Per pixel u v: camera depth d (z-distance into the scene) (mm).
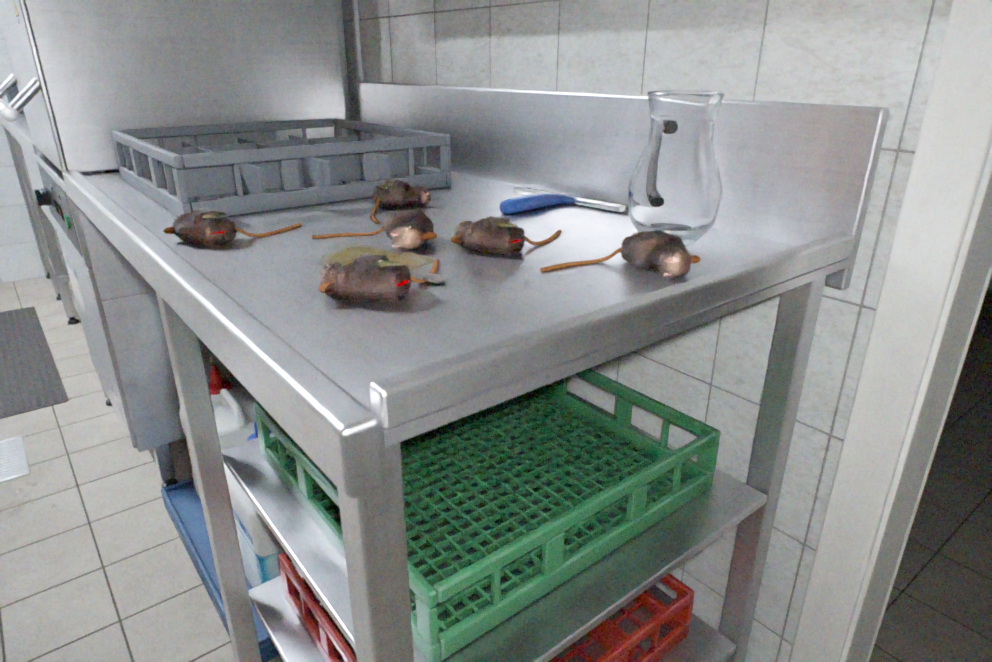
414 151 1552
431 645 656
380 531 482
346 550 508
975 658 1280
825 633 996
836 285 834
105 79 1377
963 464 1899
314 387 461
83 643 1310
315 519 872
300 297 672
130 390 1603
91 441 2008
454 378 452
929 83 732
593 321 532
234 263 785
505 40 1262
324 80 1668
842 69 800
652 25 996
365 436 419
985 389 2335
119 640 1317
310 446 464
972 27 677
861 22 771
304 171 1197
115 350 1553
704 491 940
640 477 814
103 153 1416
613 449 1025
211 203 998
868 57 774
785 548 1035
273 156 1035
